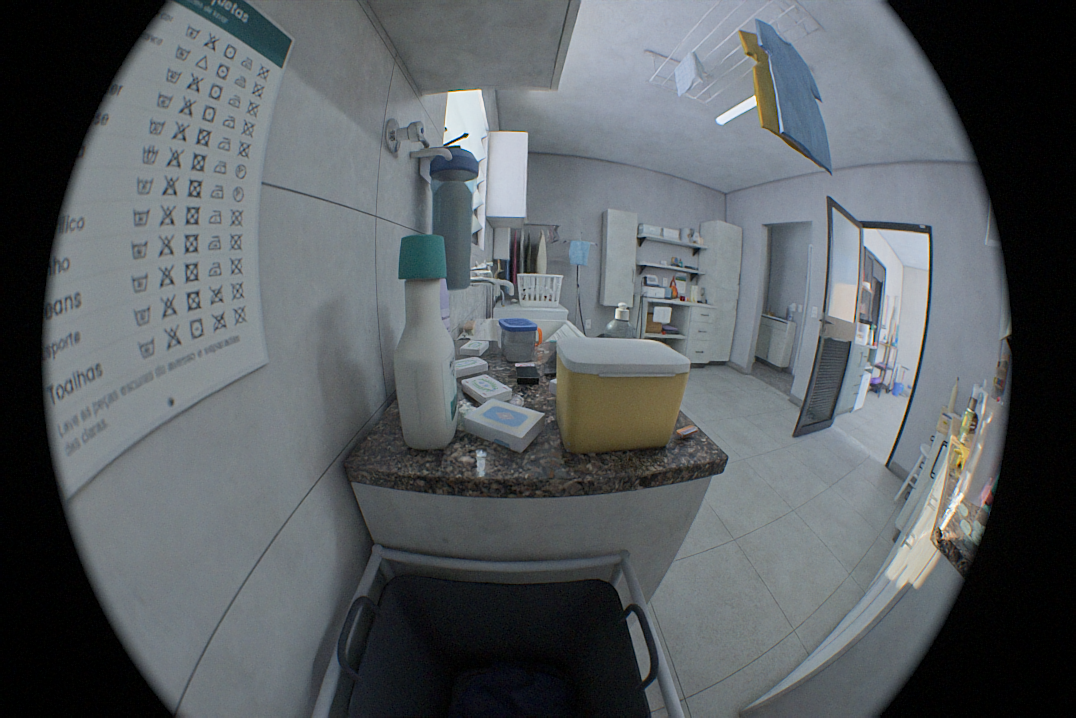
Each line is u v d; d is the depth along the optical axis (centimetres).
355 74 21.2
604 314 388.0
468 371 58.9
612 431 32.7
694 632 60.1
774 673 28.3
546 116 227.2
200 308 9.6
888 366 196.1
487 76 40.5
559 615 33.8
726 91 120.9
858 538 55.3
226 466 11.6
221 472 11.0
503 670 31.1
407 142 43.7
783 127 48.9
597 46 117.2
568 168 331.2
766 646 40.6
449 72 37.8
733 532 101.4
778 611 51.6
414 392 30.5
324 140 20.6
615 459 32.5
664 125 206.1
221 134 7.2
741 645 46.7
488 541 32.5
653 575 38.0
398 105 35.8
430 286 31.4
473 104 117.7
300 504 20.3
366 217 34.4
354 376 34.5
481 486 29.2
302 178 19.1
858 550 49.2
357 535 30.5
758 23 33.4
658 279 376.9
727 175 274.0
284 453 19.2
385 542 32.6
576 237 357.9
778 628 44.6
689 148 238.6
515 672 31.0
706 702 32.0
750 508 113.2
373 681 16.0
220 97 5.4
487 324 137.7
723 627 57.3
